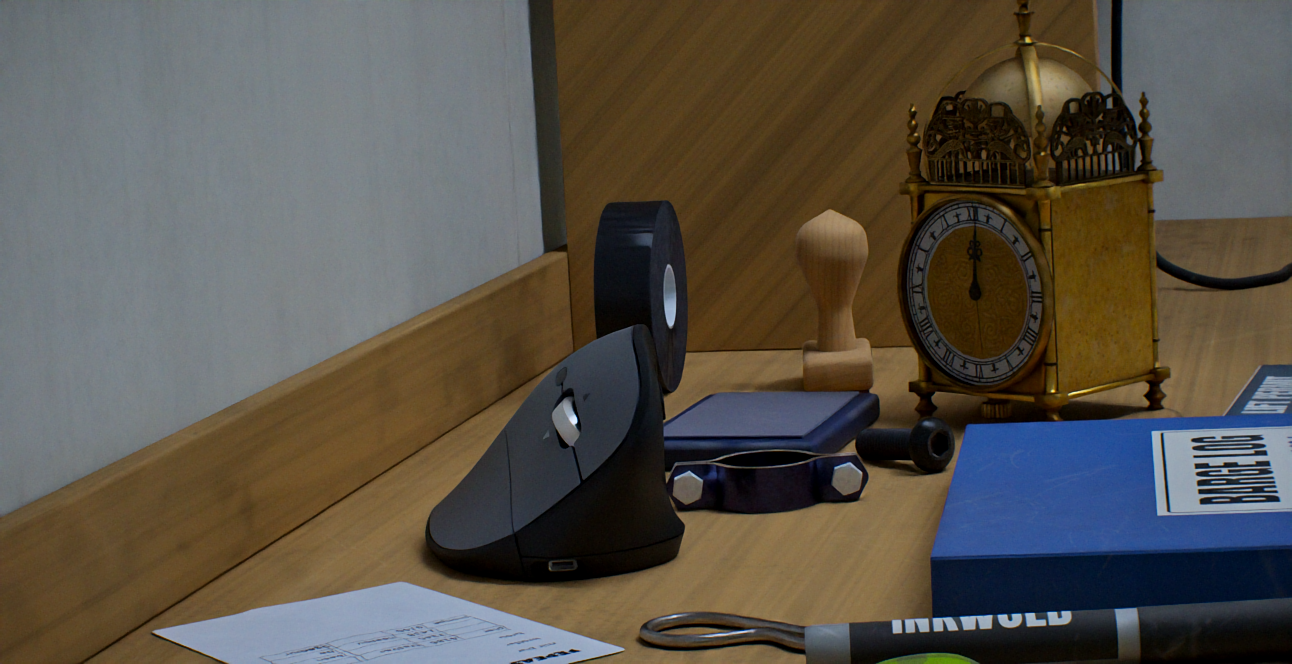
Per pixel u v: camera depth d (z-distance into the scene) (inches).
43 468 33.42
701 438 43.01
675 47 53.77
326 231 43.26
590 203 54.59
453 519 37.73
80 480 34.02
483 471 38.09
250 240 40.18
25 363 33.02
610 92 54.18
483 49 51.53
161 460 35.60
